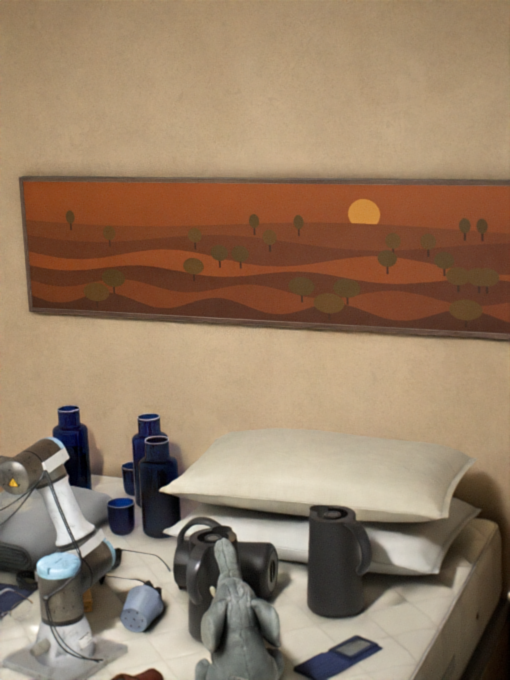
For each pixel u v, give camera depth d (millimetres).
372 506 3018
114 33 3635
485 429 3412
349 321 3481
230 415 3713
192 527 3253
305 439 3292
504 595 3478
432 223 3337
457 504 3270
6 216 3895
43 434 3989
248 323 3600
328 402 3581
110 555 2863
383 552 3038
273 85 3472
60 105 3748
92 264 3772
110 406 3872
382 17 3318
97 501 3454
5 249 3918
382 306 3435
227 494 3146
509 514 3429
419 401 3472
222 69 3523
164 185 3629
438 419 3460
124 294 3748
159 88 3610
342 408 3567
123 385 3839
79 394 3908
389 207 3376
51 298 3852
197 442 3773
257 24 3458
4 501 3458
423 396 3465
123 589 3099
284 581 3097
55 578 2699
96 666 2716
